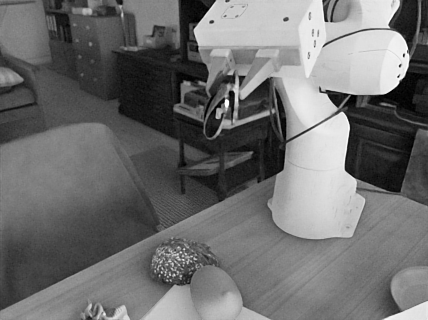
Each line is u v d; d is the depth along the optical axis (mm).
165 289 640
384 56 575
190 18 2844
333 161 704
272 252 720
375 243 740
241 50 434
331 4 723
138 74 3291
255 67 407
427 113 1779
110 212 1226
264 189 926
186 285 647
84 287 646
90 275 671
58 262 1089
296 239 754
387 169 1868
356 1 661
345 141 703
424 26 1657
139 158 2800
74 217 1154
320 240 750
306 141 693
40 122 3505
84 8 3972
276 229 784
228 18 443
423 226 787
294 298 619
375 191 905
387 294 625
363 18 622
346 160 2025
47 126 3413
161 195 2338
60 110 3800
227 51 437
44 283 1022
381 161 1879
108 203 1216
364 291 631
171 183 2467
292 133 712
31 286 995
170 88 3010
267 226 793
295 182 738
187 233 775
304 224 751
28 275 1025
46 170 1101
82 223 1162
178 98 3014
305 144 696
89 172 1163
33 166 1068
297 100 682
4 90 2842
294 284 647
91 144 1158
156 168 2656
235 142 1993
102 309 574
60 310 603
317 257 706
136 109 3494
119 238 1202
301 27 391
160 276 643
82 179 1159
